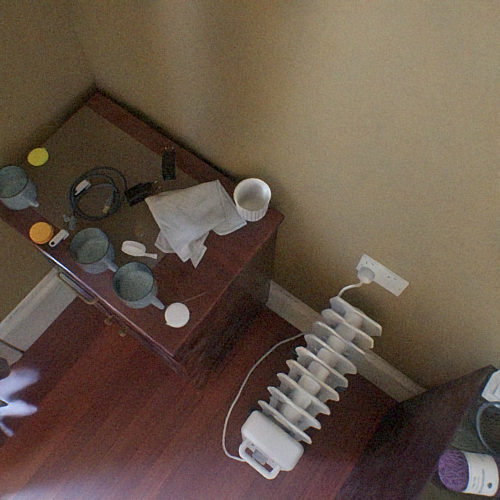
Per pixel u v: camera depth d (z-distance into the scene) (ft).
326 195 3.338
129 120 4.160
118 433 5.559
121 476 5.380
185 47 3.072
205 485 5.335
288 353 5.905
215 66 3.020
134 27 3.276
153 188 3.794
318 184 3.297
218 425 5.583
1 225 4.438
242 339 5.980
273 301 5.808
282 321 6.066
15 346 5.691
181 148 4.039
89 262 3.607
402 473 3.581
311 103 2.704
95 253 3.636
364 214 3.215
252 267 4.093
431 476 3.033
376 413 5.618
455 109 2.119
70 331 6.042
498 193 2.328
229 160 3.872
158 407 5.669
